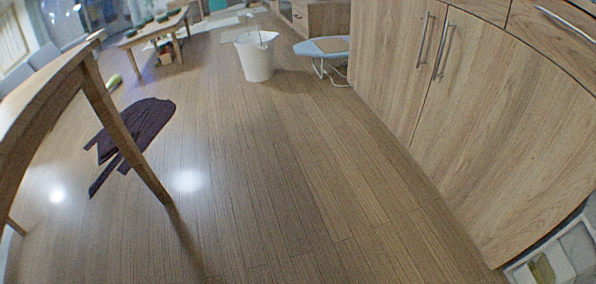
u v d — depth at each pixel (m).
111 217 0.810
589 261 0.336
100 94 0.478
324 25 1.664
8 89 0.928
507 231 0.490
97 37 0.409
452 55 0.574
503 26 0.371
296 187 0.927
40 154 1.138
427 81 0.721
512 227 0.471
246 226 0.812
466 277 0.614
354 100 1.325
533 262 0.554
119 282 0.613
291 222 0.822
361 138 1.106
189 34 2.389
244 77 1.568
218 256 0.729
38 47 2.158
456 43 0.542
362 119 1.204
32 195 0.848
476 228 0.622
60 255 0.629
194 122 1.243
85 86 0.438
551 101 0.309
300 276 0.683
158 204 0.871
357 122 1.188
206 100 1.393
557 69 0.271
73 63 0.314
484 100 0.512
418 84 0.771
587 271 0.328
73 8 2.161
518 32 0.337
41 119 0.252
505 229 0.498
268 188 0.927
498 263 0.522
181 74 1.708
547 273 0.487
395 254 0.714
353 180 0.940
